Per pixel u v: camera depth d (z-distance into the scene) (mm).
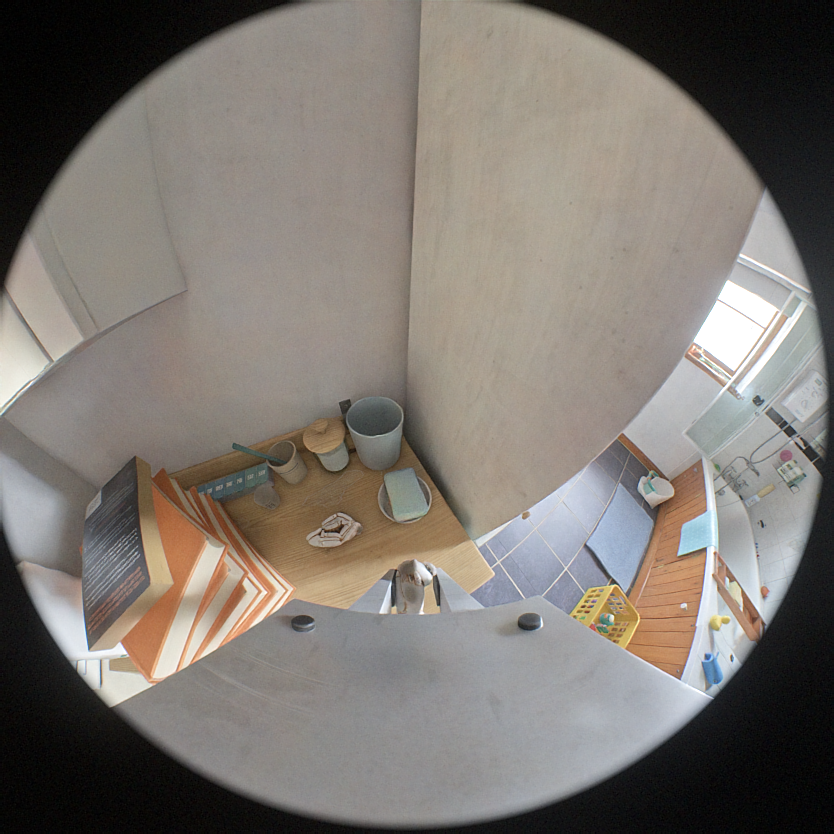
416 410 396
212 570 96
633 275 54
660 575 399
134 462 105
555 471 145
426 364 304
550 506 1054
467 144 84
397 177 161
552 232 83
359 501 320
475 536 317
